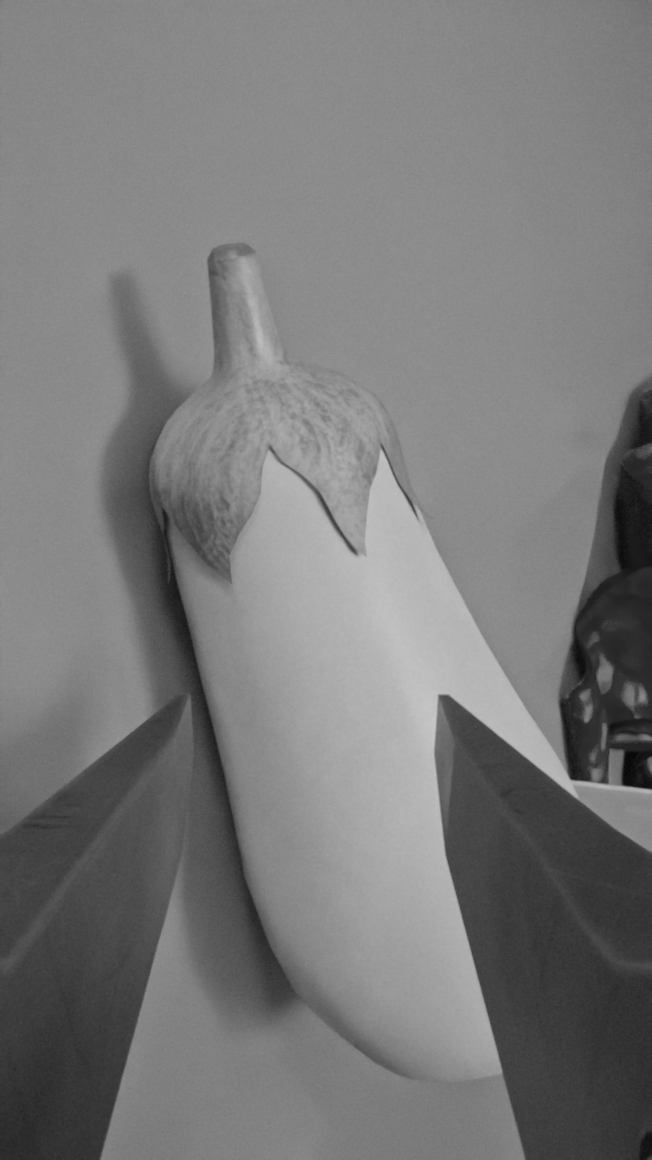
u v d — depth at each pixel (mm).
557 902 80
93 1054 88
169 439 163
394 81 276
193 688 195
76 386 166
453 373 314
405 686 162
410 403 285
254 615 160
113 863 90
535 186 390
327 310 242
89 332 169
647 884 80
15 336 154
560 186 421
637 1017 66
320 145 239
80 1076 85
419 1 291
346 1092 250
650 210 588
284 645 160
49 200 161
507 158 360
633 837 262
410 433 285
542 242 398
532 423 386
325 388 161
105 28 172
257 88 215
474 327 331
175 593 190
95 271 170
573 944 77
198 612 169
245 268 156
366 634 160
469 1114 326
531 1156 91
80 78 167
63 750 163
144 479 182
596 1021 73
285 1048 225
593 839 87
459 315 319
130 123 178
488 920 100
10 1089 70
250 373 161
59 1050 80
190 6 194
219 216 202
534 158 389
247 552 157
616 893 78
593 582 469
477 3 333
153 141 184
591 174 467
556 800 95
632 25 545
